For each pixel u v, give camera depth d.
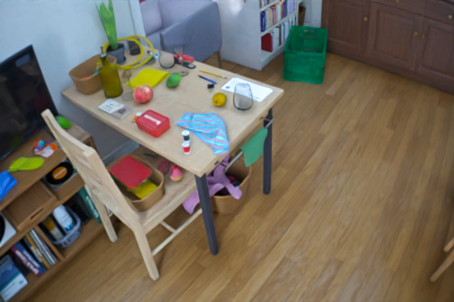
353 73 3.031
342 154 2.251
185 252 1.783
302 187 2.069
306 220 1.874
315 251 1.706
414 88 2.774
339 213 1.880
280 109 2.700
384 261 1.579
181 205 2.047
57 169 1.732
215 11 2.723
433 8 2.348
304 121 2.560
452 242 1.145
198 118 1.473
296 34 3.266
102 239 1.873
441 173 1.982
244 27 3.003
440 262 1.484
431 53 2.578
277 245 1.767
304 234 1.801
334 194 1.995
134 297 1.570
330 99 2.747
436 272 1.362
